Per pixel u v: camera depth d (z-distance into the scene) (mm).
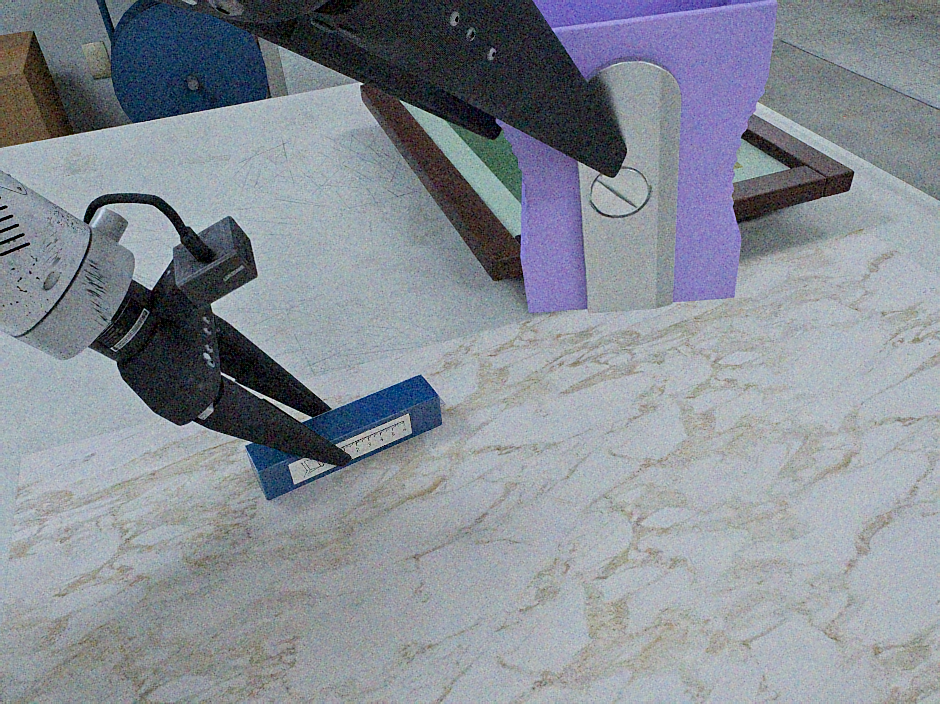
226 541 553
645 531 539
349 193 957
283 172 1013
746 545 525
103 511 581
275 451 574
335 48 211
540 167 253
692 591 500
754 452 590
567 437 613
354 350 715
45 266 409
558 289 292
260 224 909
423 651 479
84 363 723
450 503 568
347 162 1026
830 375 652
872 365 658
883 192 885
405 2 135
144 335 464
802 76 3244
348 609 504
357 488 584
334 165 1021
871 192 887
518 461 596
